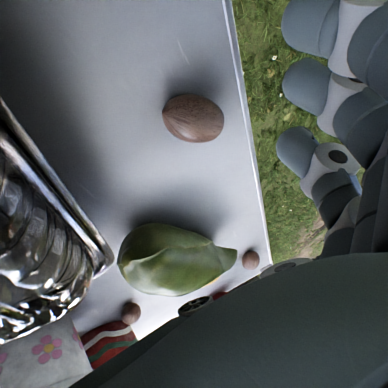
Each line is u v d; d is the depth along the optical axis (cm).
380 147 11.2
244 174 26.6
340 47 11.0
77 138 16.0
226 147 22.4
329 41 11.2
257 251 46.9
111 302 37.0
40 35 11.6
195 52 15.1
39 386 26.0
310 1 11.4
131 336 43.1
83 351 31.7
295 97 15.2
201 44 14.9
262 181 180.8
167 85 15.9
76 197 19.6
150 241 22.3
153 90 15.8
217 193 27.2
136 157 19.1
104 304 36.5
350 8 10.0
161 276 22.3
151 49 14.0
